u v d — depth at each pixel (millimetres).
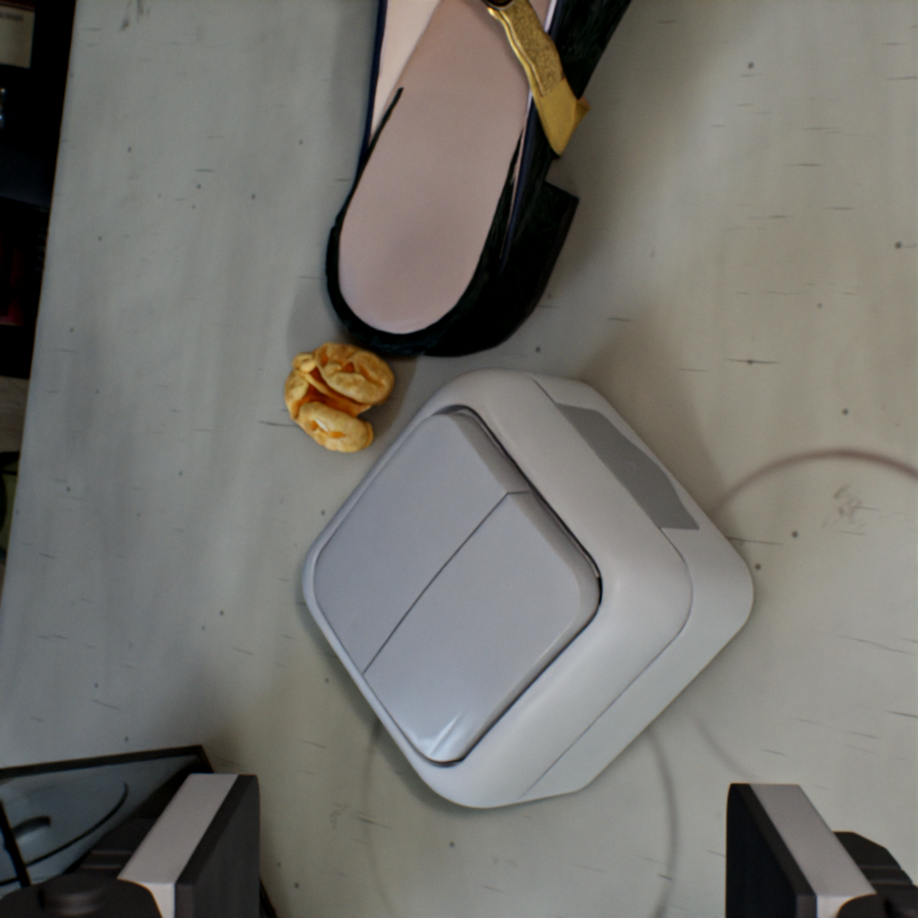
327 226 457
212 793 156
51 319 525
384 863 425
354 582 367
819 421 363
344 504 377
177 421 486
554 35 369
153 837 142
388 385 433
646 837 380
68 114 531
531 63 364
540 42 364
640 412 391
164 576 484
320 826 439
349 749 435
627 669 342
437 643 349
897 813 345
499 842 404
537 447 349
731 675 370
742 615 364
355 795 433
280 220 468
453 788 353
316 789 441
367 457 441
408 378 435
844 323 361
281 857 446
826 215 366
